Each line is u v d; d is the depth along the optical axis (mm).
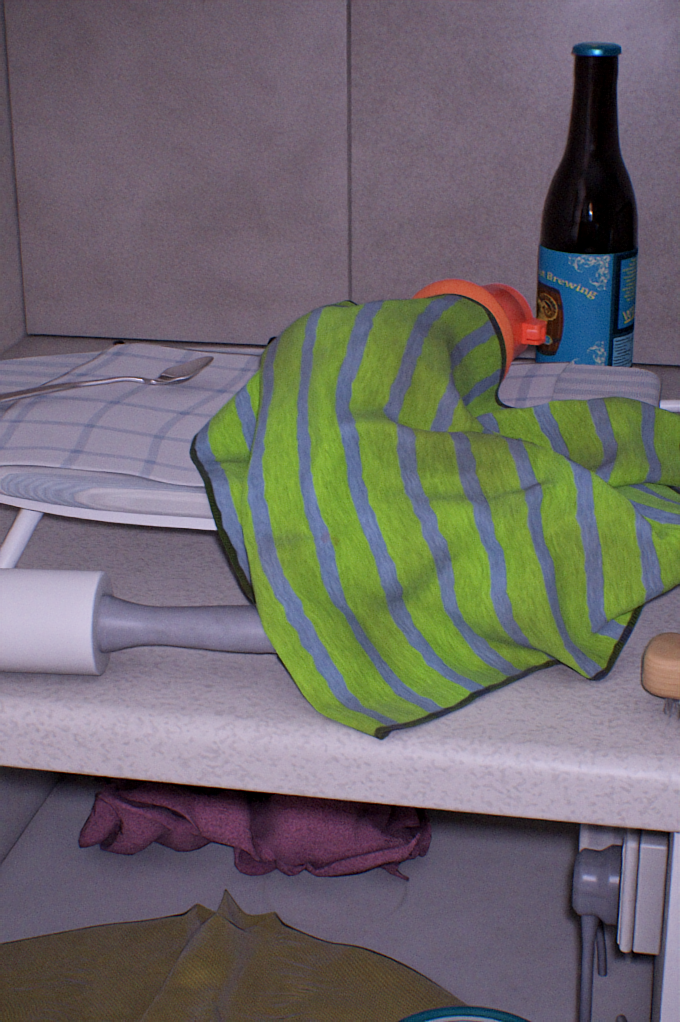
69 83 1379
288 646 830
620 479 867
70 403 1014
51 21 1364
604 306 1253
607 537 836
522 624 843
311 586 842
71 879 1411
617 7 1277
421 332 904
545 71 1303
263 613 834
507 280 1366
